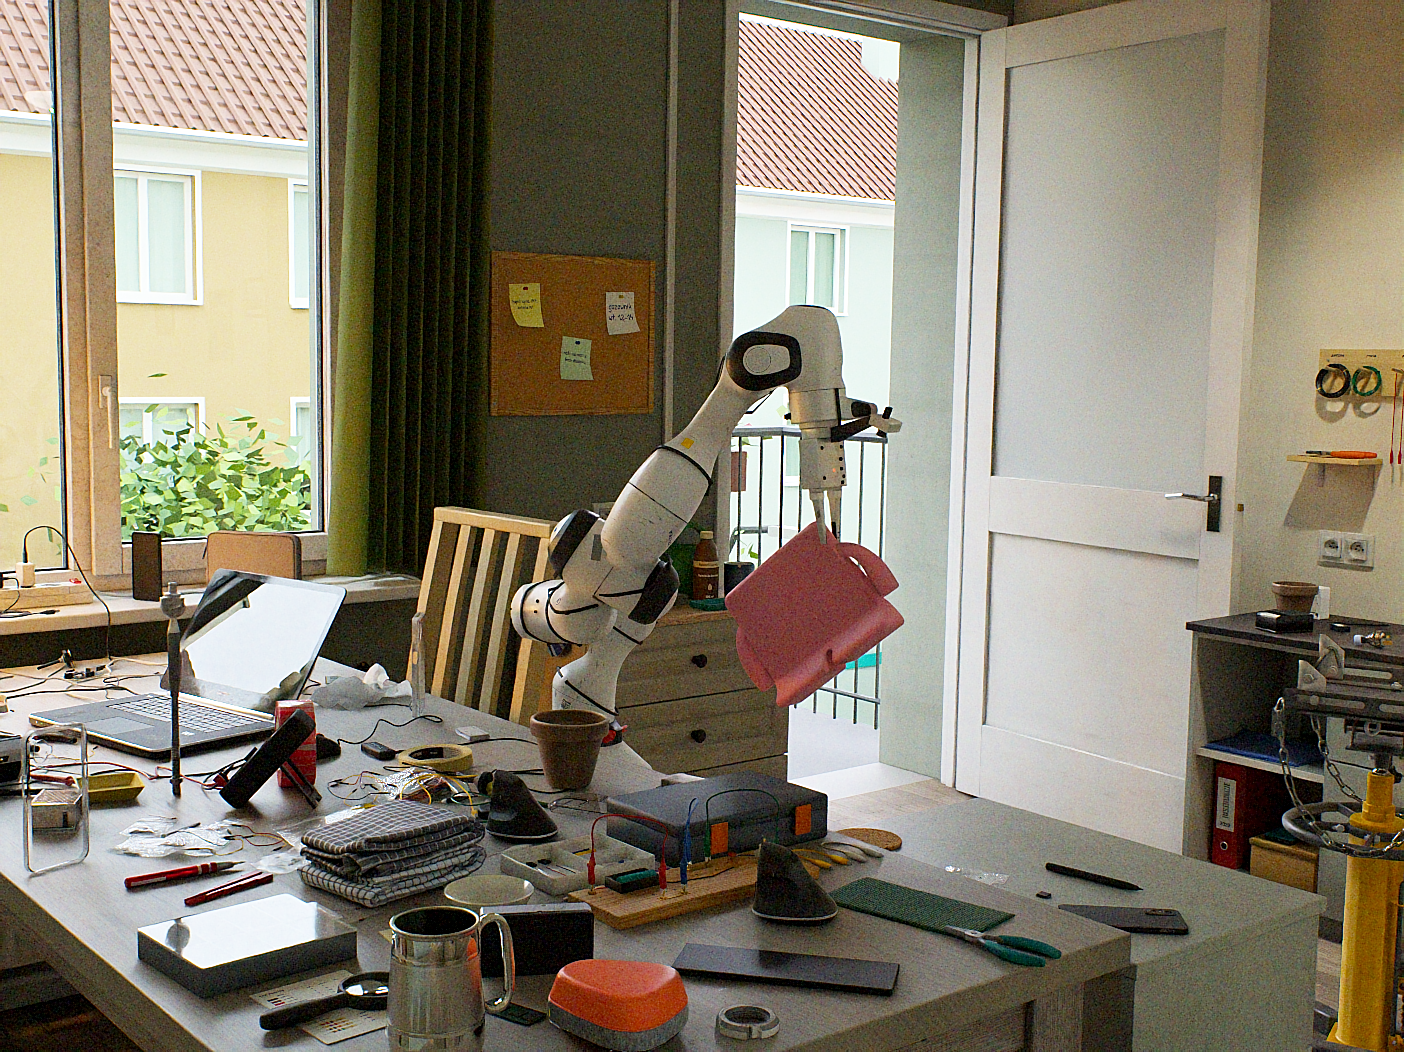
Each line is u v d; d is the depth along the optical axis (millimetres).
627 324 4244
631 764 2524
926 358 5348
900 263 5416
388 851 1877
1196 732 4228
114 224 3521
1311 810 3243
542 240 4080
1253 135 4226
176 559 3674
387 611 3904
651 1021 1468
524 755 2570
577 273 4144
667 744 4043
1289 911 2055
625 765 2518
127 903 1861
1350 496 4302
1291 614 4054
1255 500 4519
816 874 1981
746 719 4200
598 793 2355
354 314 3681
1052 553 4878
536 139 4042
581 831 2168
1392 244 4177
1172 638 4530
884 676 5576
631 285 4253
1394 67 4149
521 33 3988
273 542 3157
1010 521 4994
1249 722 4378
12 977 3345
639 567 2480
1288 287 4408
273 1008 1526
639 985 1494
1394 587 4222
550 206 4086
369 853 1868
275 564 3160
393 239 3730
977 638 5134
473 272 3858
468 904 1777
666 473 2447
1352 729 3061
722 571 4530
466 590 4035
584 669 2852
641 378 4301
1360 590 4294
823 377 2457
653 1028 1469
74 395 3522
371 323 3675
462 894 1847
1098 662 4752
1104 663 4734
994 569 5078
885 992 1624
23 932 2064
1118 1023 1902
